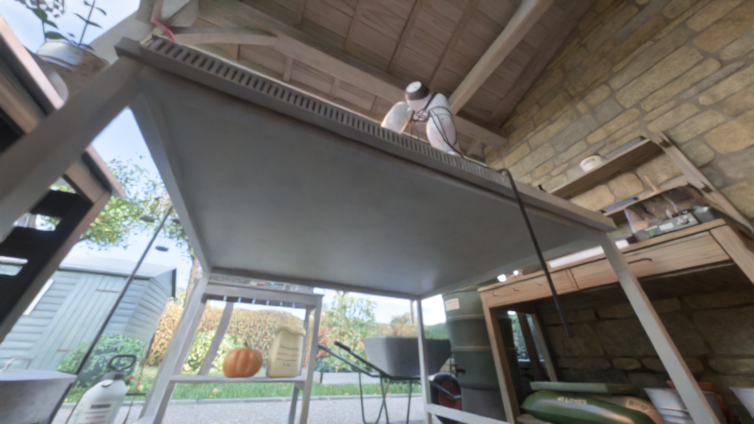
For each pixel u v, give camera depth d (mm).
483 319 1721
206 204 810
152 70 418
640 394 1255
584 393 1190
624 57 1704
